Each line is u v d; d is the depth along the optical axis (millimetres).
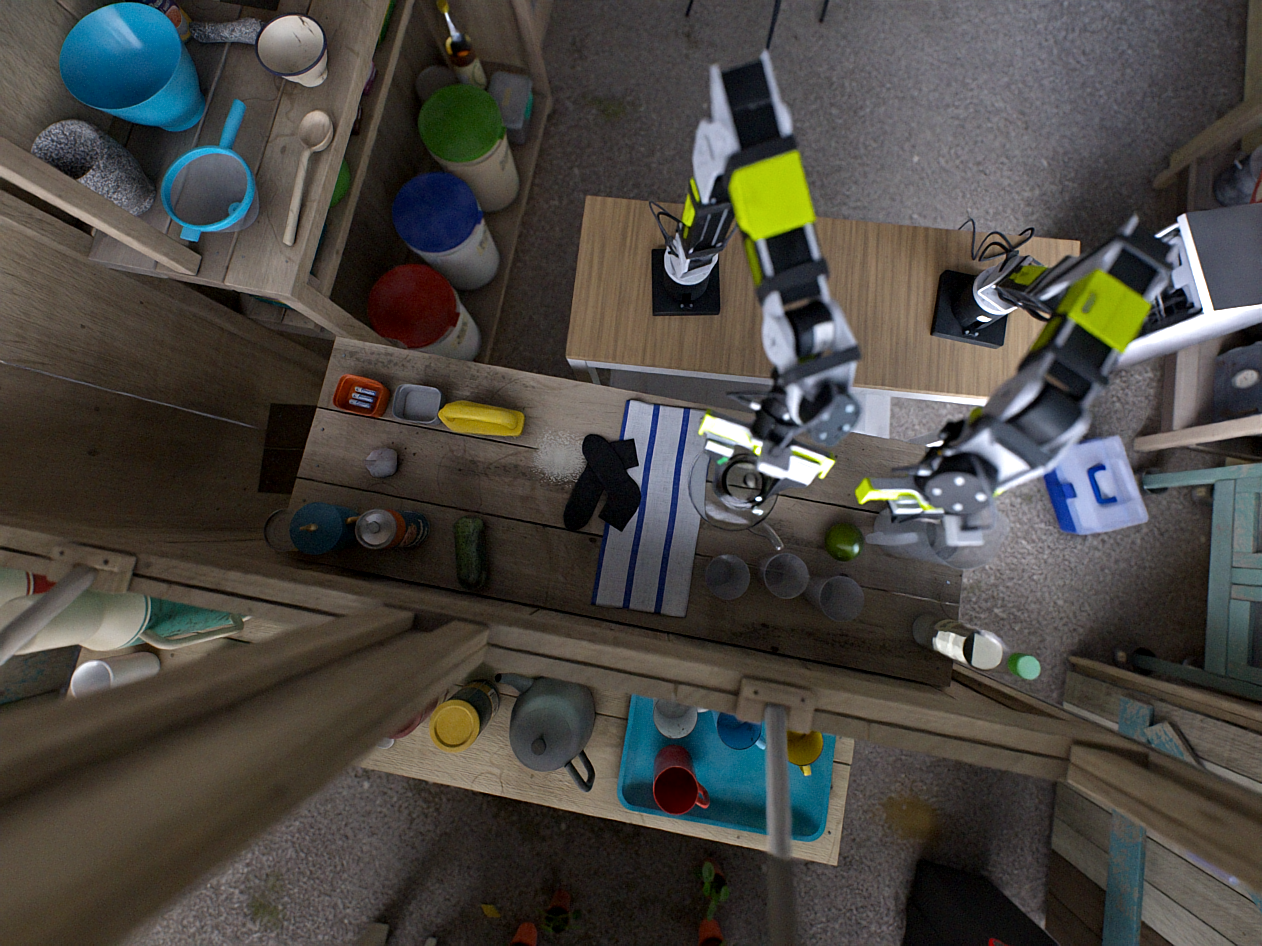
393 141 1607
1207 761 1181
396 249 1731
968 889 1442
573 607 835
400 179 1680
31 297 803
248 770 234
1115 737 596
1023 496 1696
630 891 1549
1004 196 1832
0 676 1434
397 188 1674
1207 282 1189
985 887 1479
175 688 298
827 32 1918
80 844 176
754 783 896
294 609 580
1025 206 1827
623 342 885
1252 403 1460
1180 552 1671
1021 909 1539
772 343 486
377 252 1633
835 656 824
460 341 1525
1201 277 1197
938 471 471
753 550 847
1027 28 1917
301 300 842
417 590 812
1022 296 645
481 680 910
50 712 250
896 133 1865
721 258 903
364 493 860
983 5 1930
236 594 595
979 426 433
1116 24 1918
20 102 748
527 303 1787
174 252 777
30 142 767
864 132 1866
